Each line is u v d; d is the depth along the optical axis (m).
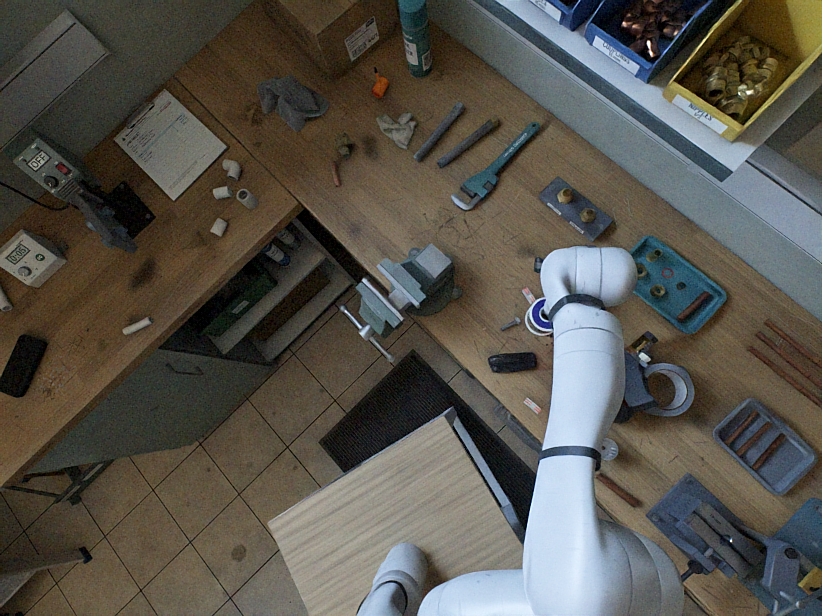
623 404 0.856
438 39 1.136
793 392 0.878
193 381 1.428
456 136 1.079
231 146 1.158
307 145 1.128
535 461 1.738
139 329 1.086
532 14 0.638
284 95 1.086
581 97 0.948
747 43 0.558
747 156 0.560
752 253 0.908
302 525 0.931
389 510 0.913
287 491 1.842
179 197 1.147
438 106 1.100
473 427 1.790
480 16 1.001
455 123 1.085
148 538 1.881
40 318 1.136
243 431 1.915
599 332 0.422
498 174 1.046
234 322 1.501
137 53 1.128
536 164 1.038
